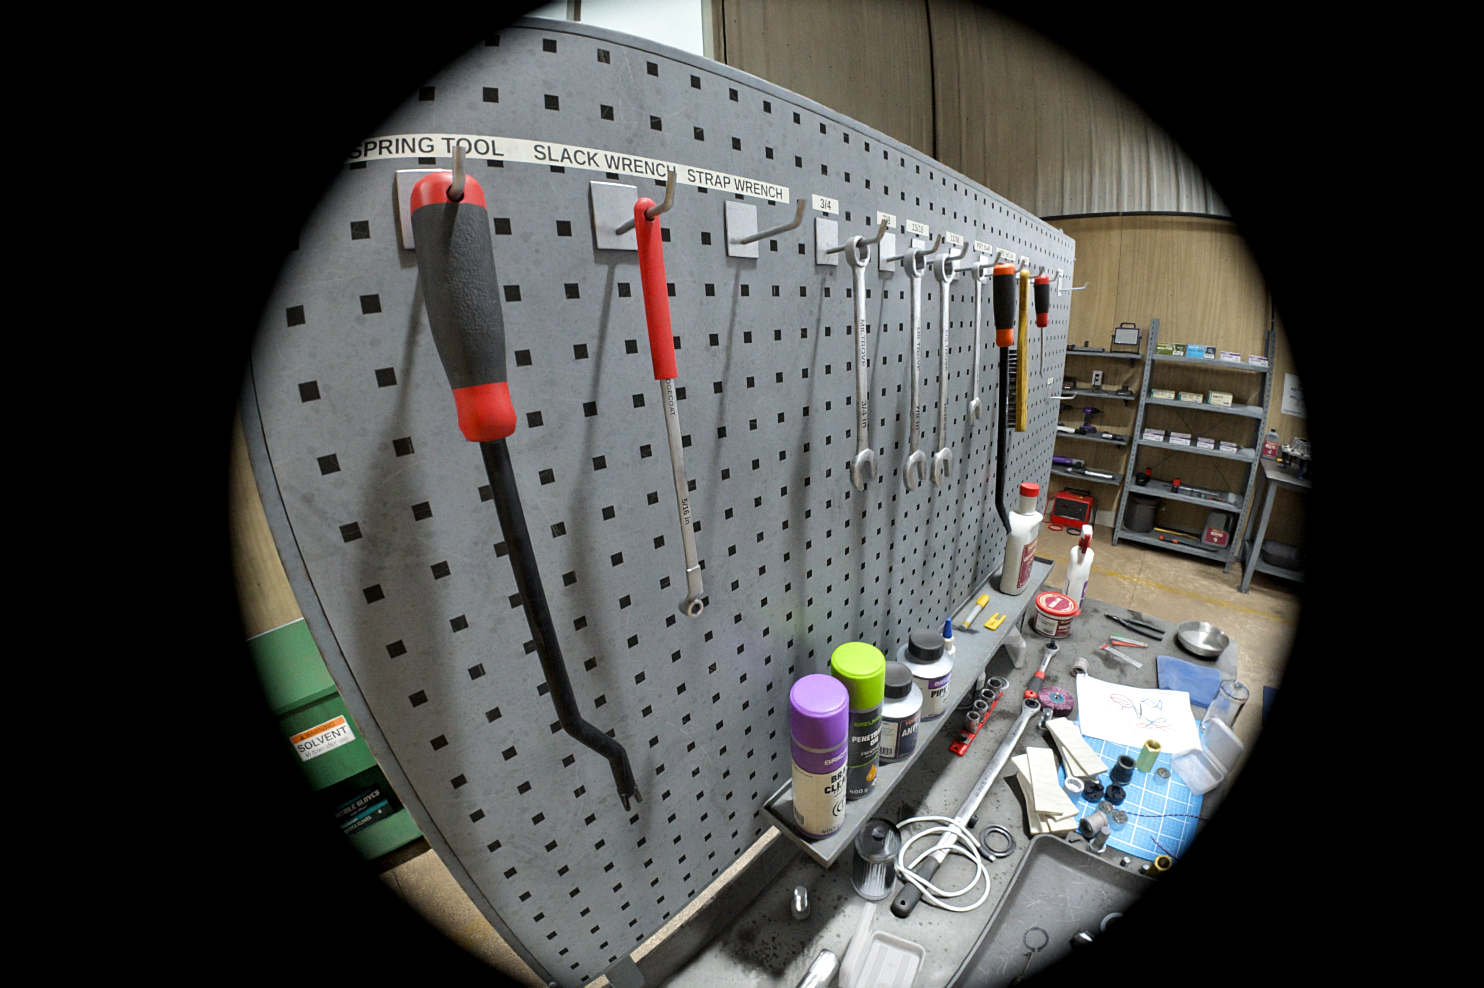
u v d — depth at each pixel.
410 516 0.248
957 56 3.618
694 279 0.352
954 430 0.765
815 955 0.630
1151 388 3.485
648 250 0.278
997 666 1.223
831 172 0.433
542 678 0.329
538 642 0.260
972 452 0.845
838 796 0.528
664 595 0.396
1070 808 0.757
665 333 0.298
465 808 0.300
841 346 0.500
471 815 0.304
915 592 0.787
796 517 0.506
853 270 0.429
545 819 0.351
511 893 0.337
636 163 0.296
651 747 0.421
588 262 0.291
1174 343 3.122
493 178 0.239
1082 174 3.348
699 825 0.497
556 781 0.353
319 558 0.217
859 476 0.488
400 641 0.255
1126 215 3.189
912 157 0.526
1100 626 1.338
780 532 0.491
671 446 0.320
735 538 0.444
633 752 0.406
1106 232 3.366
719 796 0.512
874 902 0.703
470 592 0.281
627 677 0.385
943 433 0.618
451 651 0.278
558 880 0.370
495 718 0.307
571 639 0.340
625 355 0.325
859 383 0.462
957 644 0.884
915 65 3.631
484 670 0.296
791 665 0.560
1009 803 0.849
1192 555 3.404
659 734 0.425
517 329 0.270
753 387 0.420
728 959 0.629
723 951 0.641
